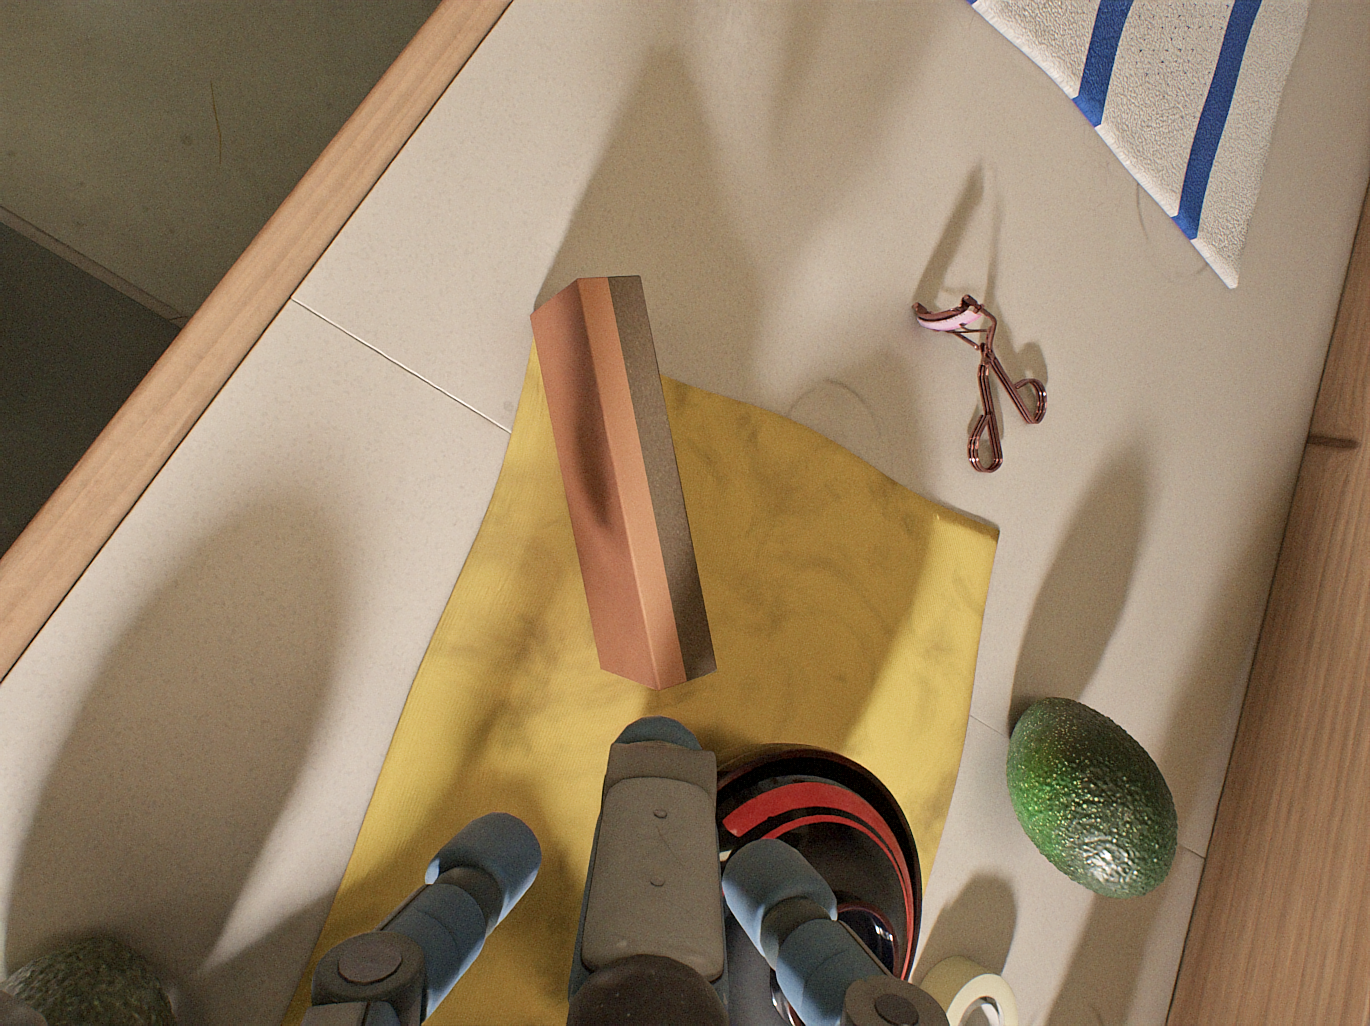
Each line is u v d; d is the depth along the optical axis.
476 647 0.290
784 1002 0.235
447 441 0.290
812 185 0.382
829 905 0.200
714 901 0.117
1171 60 0.536
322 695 0.265
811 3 0.388
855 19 0.402
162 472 0.247
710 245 0.351
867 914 0.257
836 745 0.368
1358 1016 0.415
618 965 0.103
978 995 0.378
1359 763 0.471
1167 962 0.482
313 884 0.261
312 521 0.267
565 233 0.318
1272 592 0.562
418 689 0.279
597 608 0.302
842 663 0.372
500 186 0.306
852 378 0.387
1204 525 0.530
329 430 0.271
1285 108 0.619
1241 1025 0.449
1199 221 0.539
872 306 0.396
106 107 1.003
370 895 0.268
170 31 1.041
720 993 0.107
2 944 0.222
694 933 0.109
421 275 0.289
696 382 0.344
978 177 0.440
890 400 0.398
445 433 0.290
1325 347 0.628
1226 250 0.554
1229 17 0.577
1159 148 0.520
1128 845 0.351
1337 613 0.523
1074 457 0.467
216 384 0.256
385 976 0.154
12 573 0.228
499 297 0.303
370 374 0.279
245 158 1.076
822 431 0.376
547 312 0.290
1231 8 0.579
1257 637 0.554
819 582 0.369
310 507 0.267
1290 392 0.597
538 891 0.296
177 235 1.032
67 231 0.976
